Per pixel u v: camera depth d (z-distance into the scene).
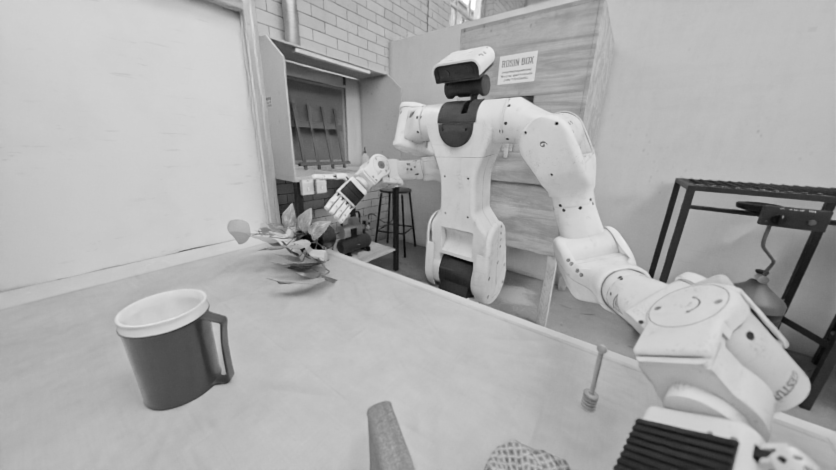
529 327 0.601
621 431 0.382
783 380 0.239
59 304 0.632
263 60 1.489
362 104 2.351
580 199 0.596
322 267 0.787
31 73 0.655
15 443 0.343
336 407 0.405
